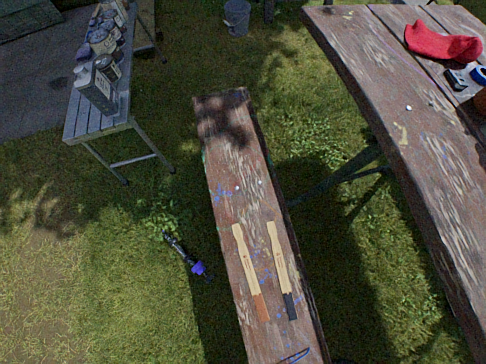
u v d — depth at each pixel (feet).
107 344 2.545
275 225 1.854
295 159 3.618
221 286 2.923
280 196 1.955
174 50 4.881
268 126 3.881
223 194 1.960
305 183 3.507
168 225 3.155
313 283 2.850
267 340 1.584
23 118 4.100
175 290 2.823
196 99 2.387
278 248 1.767
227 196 1.952
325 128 3.794
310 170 3.631
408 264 2.920
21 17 4.967
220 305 2.716
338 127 3.790
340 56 1.297
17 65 4.880
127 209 3.239
